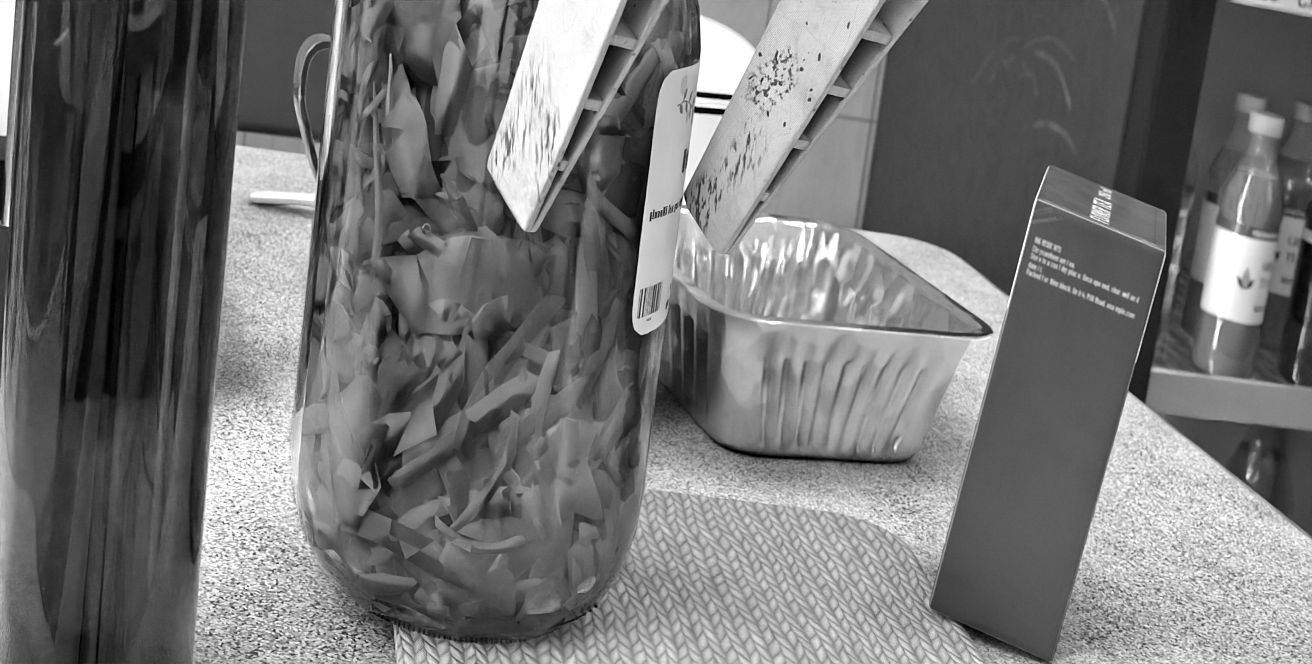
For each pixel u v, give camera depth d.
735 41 0.926
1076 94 1.880
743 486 0.674
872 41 0.502
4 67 0.738
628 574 0.576
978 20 2.107
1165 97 1.742
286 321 0.743
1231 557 0.703
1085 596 0.640
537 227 0.465
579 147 0.455
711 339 0.692
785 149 0.504
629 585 0.569
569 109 0.447
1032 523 0.576
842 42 0.492
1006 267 2.001
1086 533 0.573
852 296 0.804
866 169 2.402
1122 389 0.563
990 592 0.583
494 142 0.470
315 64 1.435
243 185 0.915
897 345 0.700
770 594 0.583
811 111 0.499
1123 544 0.694
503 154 0.468
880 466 0.721
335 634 0.513
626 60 0.445
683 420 0.726
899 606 0.593
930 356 0.707
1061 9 1.922
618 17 0.433
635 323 0.502
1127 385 0.563
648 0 0.441
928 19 2.237
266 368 0.691
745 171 0.513
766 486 0.679
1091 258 0.560
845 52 0.492
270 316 0.745
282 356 0.706
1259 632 0.640
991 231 2.041
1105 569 0.667
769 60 0.508
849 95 0.504
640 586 0.570
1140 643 0.612
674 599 0.566
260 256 0.815
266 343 0.715
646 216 0.495
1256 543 0.722
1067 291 0.563
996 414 0.574
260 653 0.495
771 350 0.684
